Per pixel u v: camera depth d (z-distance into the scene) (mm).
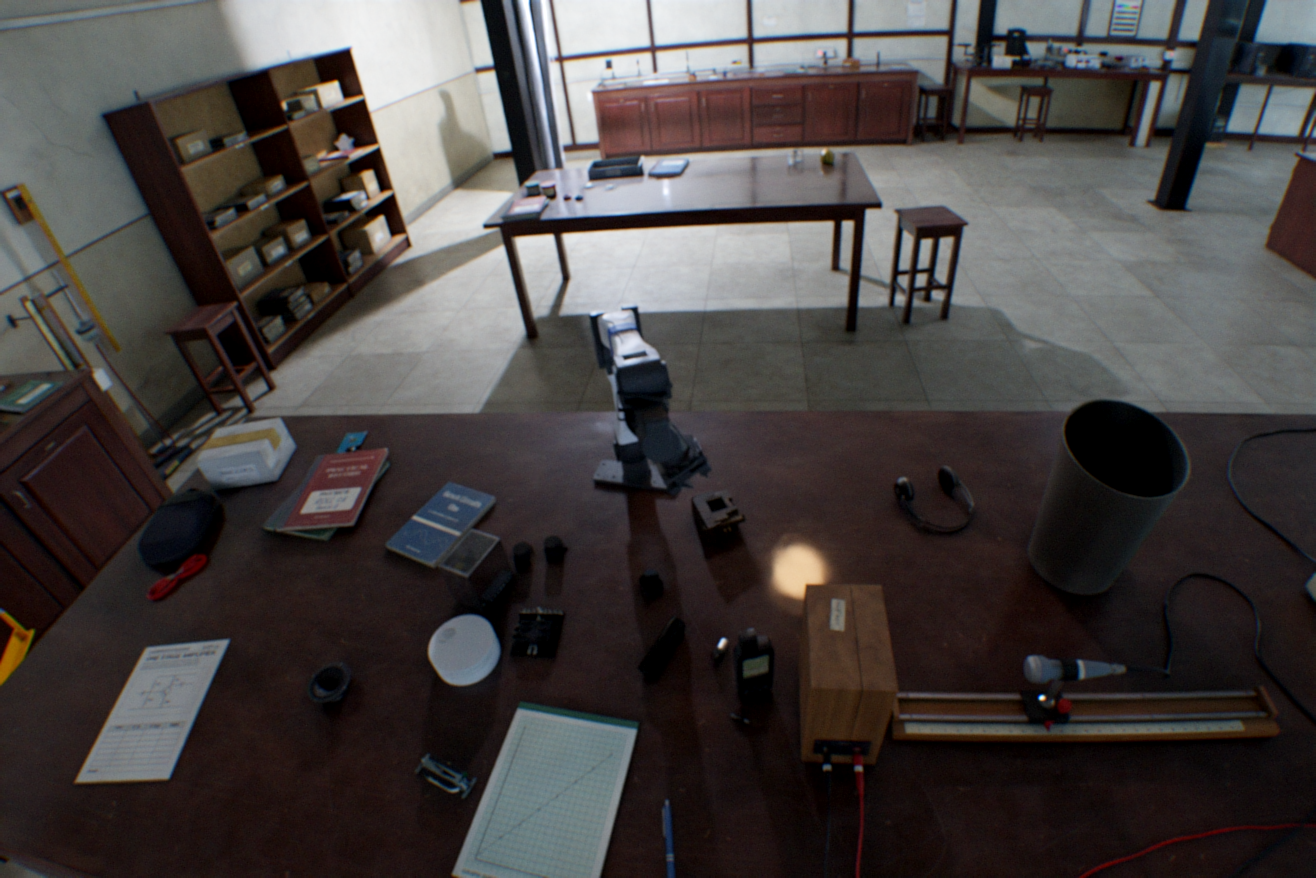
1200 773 801
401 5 5921
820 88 6707
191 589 1304
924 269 3718
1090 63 6149
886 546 1222
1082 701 898
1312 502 1164
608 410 3242
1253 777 781
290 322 4309
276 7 4240
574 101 7785
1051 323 3522
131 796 927
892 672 773
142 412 3172
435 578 1272
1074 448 1099
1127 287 3811
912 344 3468
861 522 1279
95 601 1297
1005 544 1190
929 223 3285
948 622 1069
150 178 3231
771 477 1415
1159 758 830
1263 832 724
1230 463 1278
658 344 3736
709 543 1269
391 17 5767
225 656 1153
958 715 912
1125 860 734
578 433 1621
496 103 7901
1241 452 1309
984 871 756
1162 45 6319
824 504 1331
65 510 2284
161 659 1152
